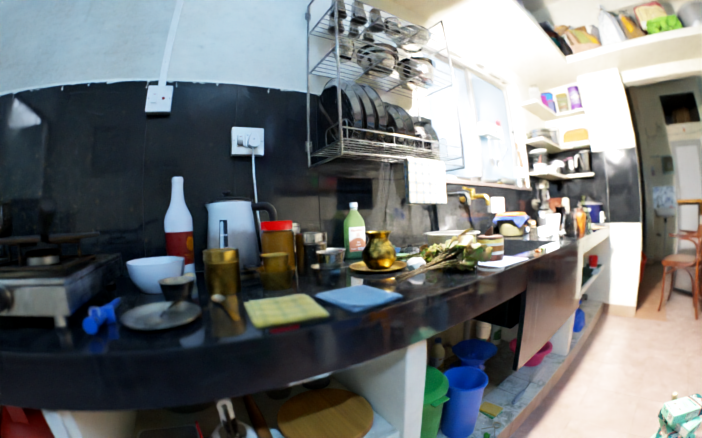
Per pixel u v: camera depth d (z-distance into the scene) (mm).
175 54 770
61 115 568
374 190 1186
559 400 955
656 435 361
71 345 237
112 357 247
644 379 796
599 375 1015
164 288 481
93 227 651
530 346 799
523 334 757
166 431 448
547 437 752
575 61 1597
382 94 1223
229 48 870
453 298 554
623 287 1615
